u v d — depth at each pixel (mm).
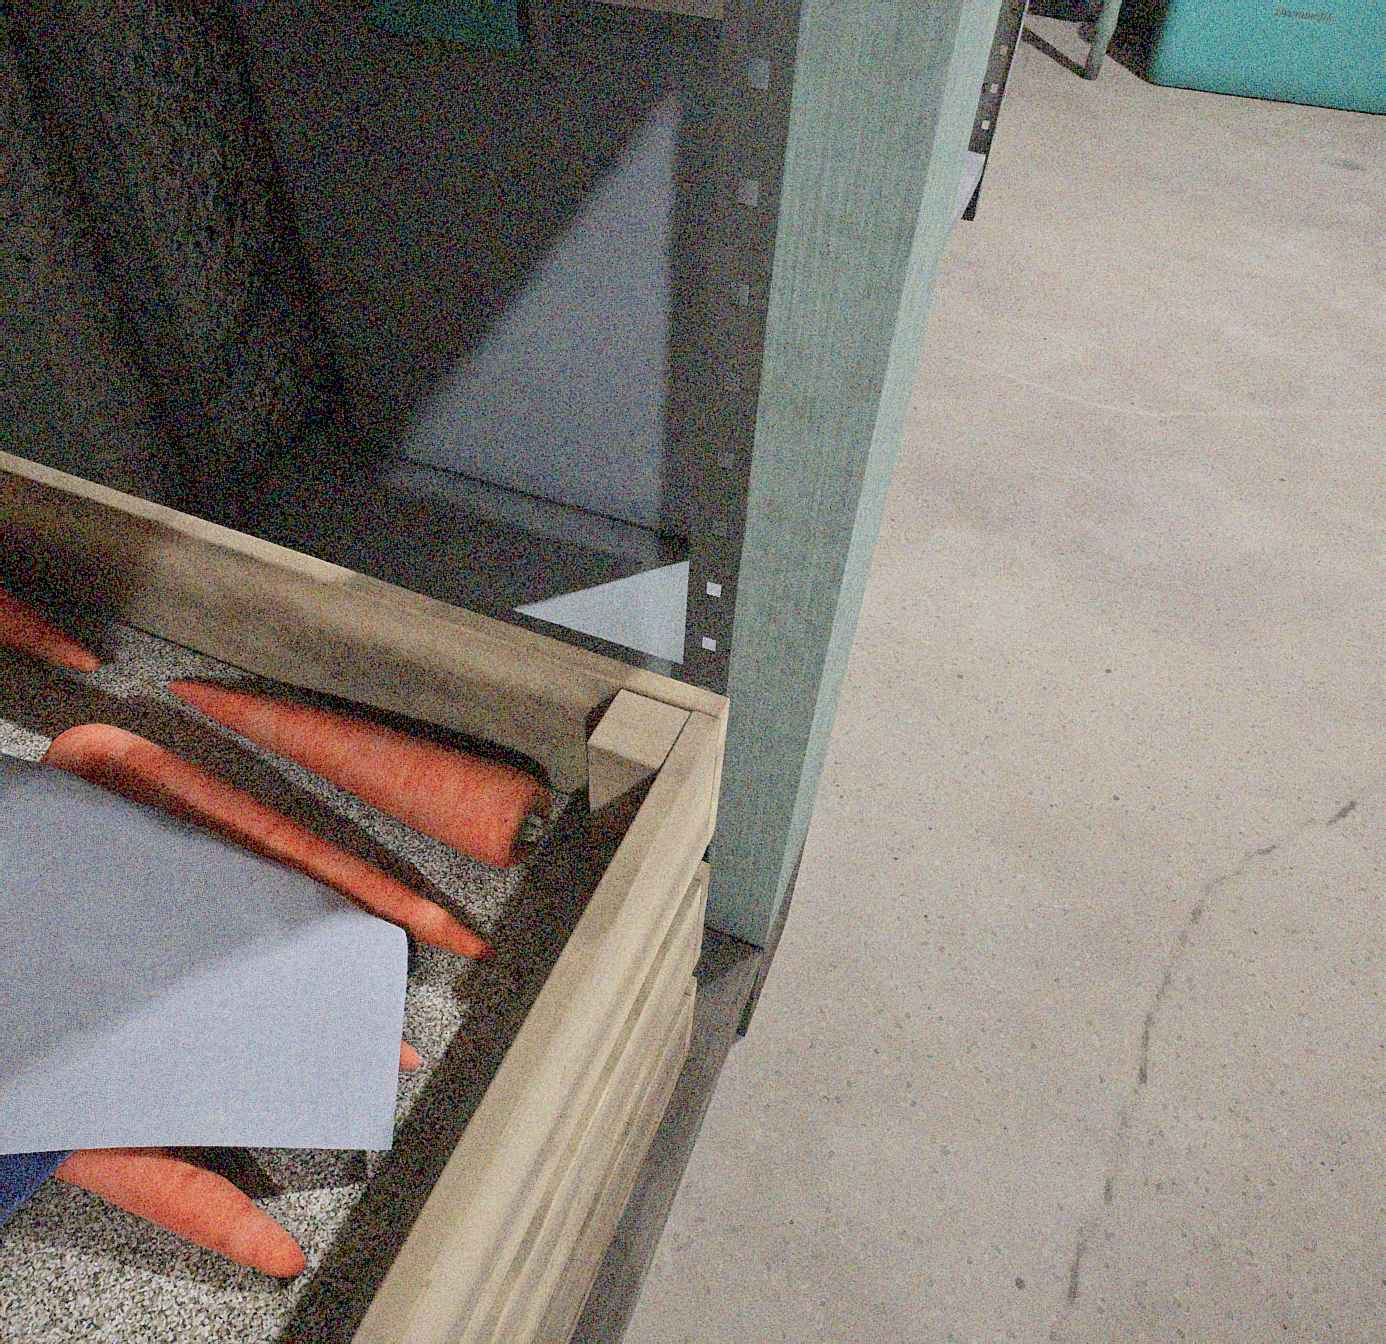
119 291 689
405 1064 271
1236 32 2012
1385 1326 522
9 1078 249
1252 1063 618
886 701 824
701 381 539
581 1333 406
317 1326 238
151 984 264
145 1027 259
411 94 609
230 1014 264
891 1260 534
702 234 601
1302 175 1764
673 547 798
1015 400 1173
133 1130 247
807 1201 553
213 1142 250
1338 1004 648
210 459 752
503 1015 294
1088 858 722
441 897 321
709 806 321
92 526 365
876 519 402
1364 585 956
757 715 408
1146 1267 536
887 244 260
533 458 796
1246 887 709
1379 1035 634
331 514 811
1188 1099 601
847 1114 587
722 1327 509
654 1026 356
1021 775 774
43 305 637
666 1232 539
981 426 1129
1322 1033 634
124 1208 246
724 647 673
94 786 293
